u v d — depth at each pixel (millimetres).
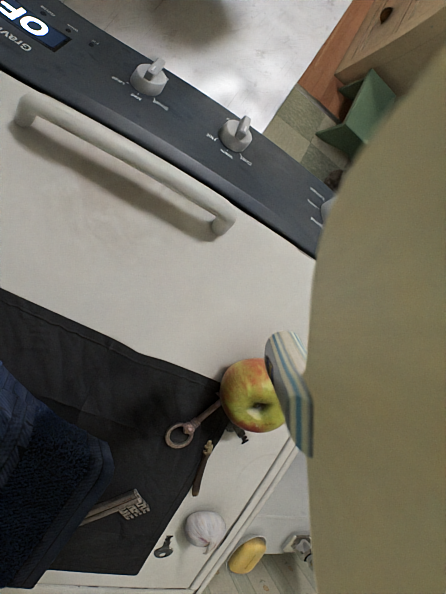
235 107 383
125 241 271
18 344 250
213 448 343
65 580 307
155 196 273
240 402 282
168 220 281
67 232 251
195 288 303
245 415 284
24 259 242
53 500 175
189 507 350
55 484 174
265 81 389
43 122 225
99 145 216
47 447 172
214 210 256
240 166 314
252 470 373
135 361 290
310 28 396
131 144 222
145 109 267
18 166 225
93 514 287
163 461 323
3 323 242
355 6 1341
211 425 336
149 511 329
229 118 331
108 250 267
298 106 1334
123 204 264
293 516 577
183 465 334
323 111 1385
